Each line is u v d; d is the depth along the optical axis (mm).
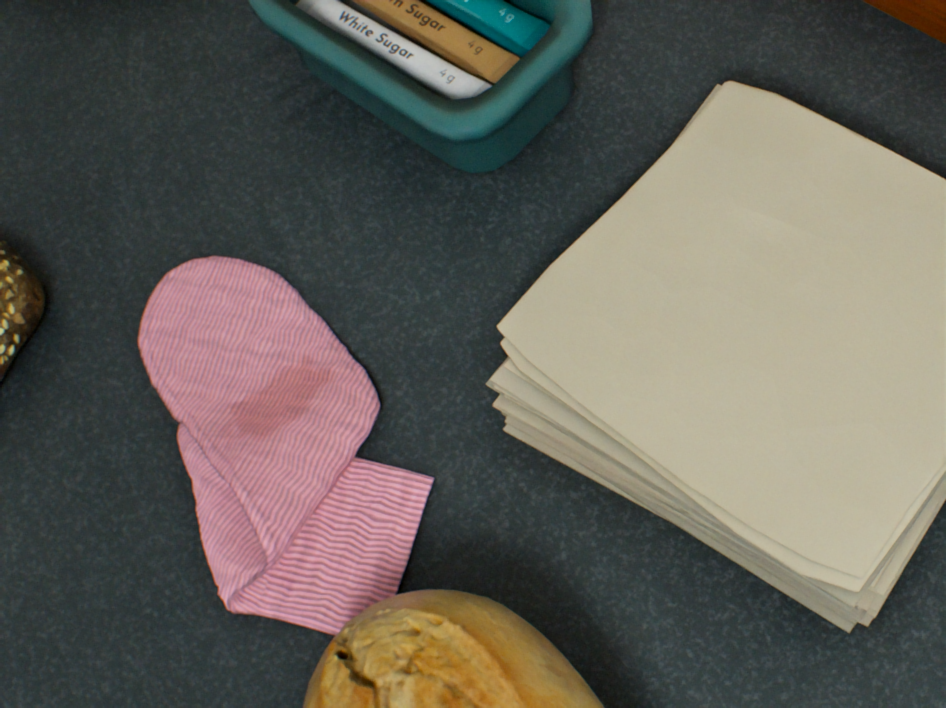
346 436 637
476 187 703
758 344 622
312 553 623
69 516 634
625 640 609
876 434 605
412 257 687
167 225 698
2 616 614
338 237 693
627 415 610
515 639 540
